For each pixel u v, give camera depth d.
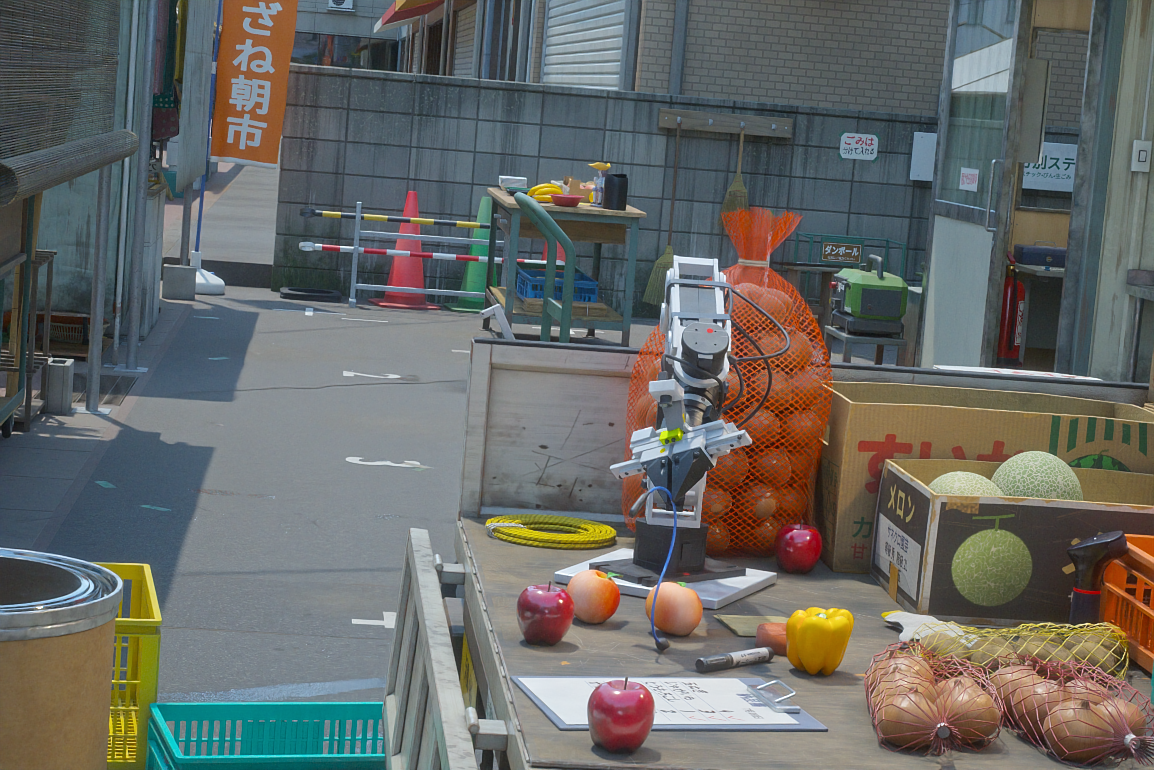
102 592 3.184
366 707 4.634
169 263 14.862
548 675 2.874
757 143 14.946
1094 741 2.656
